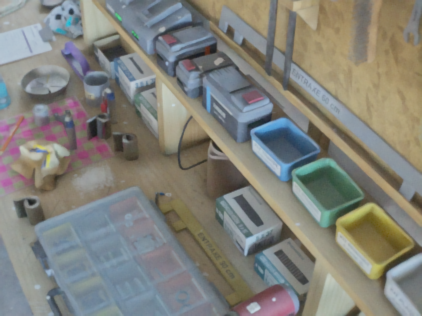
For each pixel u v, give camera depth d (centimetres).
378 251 97.2
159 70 135.8
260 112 114.6
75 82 180.0
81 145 158.6
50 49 204.4
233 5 129.4
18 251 131.8
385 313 88.5
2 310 217.2
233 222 131.1
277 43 119.1
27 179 148.8
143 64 172.1
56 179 149.2
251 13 123.9
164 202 144.0
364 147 105.0
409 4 83.1
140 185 148.1
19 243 133.5
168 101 144.5
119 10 148.2
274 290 96.9
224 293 124.7
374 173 100.8
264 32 122.0
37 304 121.4
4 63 198.3
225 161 135.3
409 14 83.8
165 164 153.7
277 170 109.0
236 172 137.0
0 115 168.1
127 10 146.7
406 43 86.6
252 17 124.2
